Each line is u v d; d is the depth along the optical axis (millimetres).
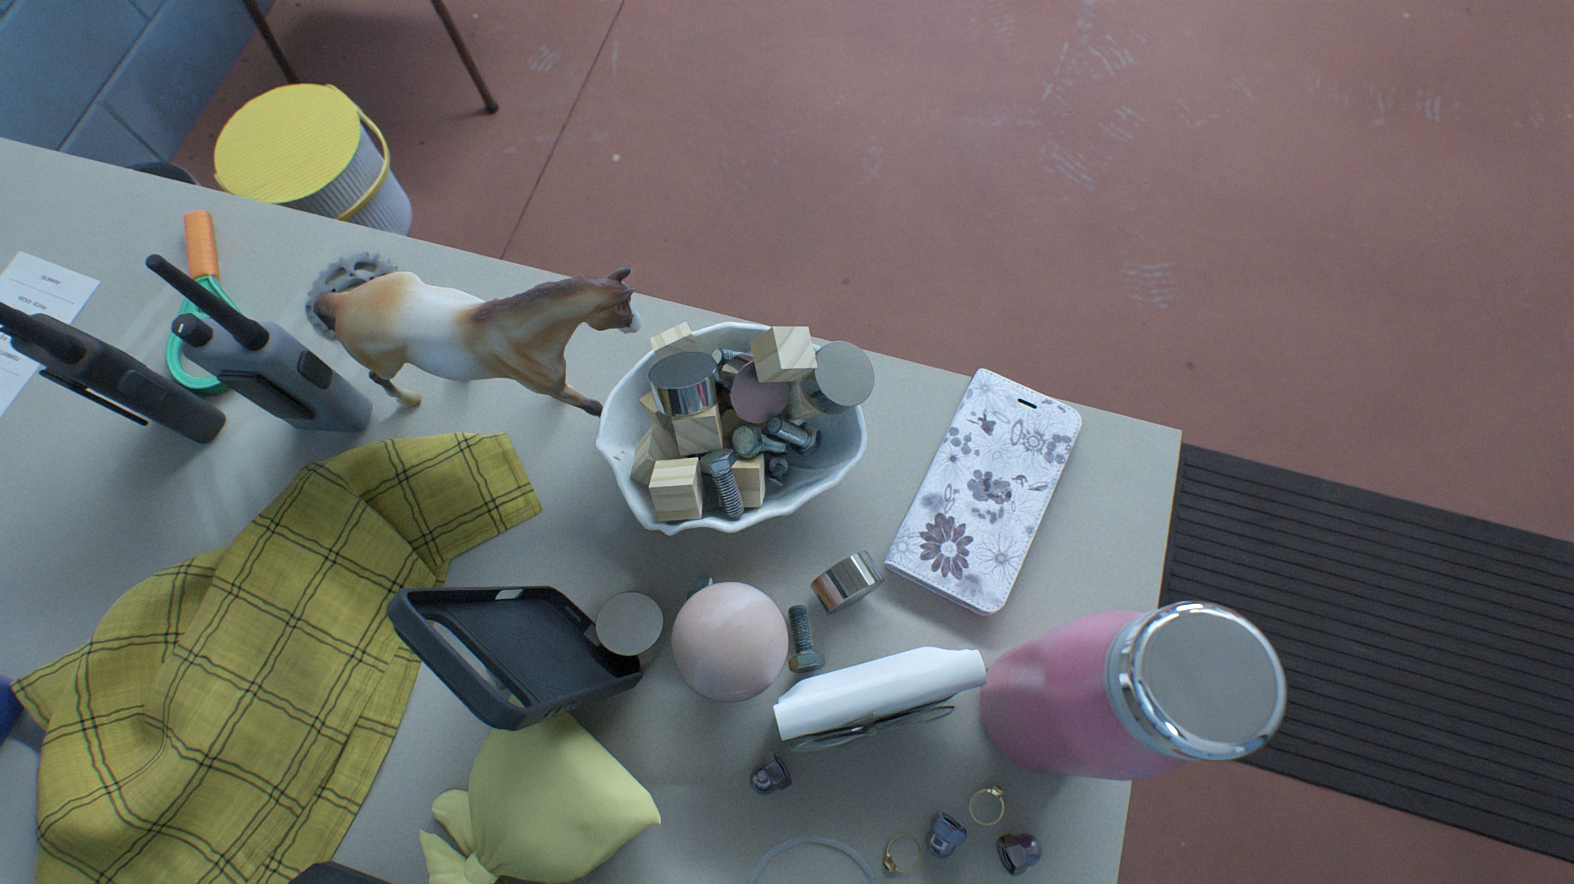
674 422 482
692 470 478
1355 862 1235
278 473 565
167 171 1479
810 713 430
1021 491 519
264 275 622
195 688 491
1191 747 278
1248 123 1707
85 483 570
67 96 1561
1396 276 1569
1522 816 1238
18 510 565
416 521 539
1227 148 1687
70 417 588
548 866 438
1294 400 1492
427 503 540
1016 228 1644
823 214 1677
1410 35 1766
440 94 1835
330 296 482
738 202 1697
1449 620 1340
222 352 465
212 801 485
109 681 501
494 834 440
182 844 481
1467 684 1305
